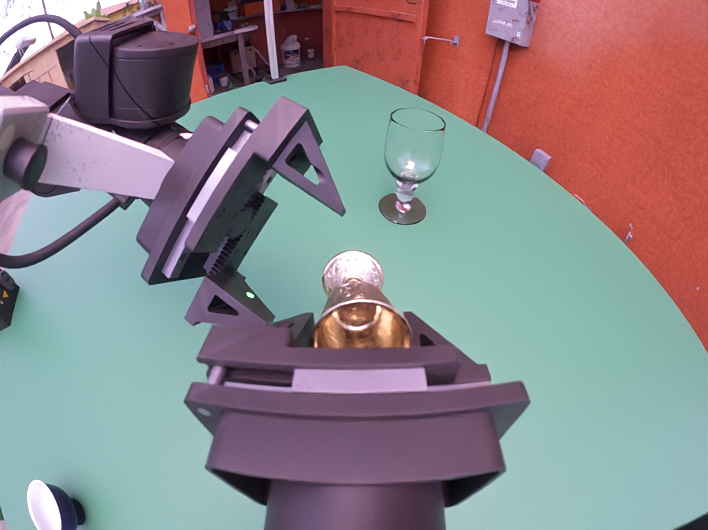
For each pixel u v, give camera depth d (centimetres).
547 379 26.8
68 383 23.5
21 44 292.5
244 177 13.0
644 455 18.2
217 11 237.8
